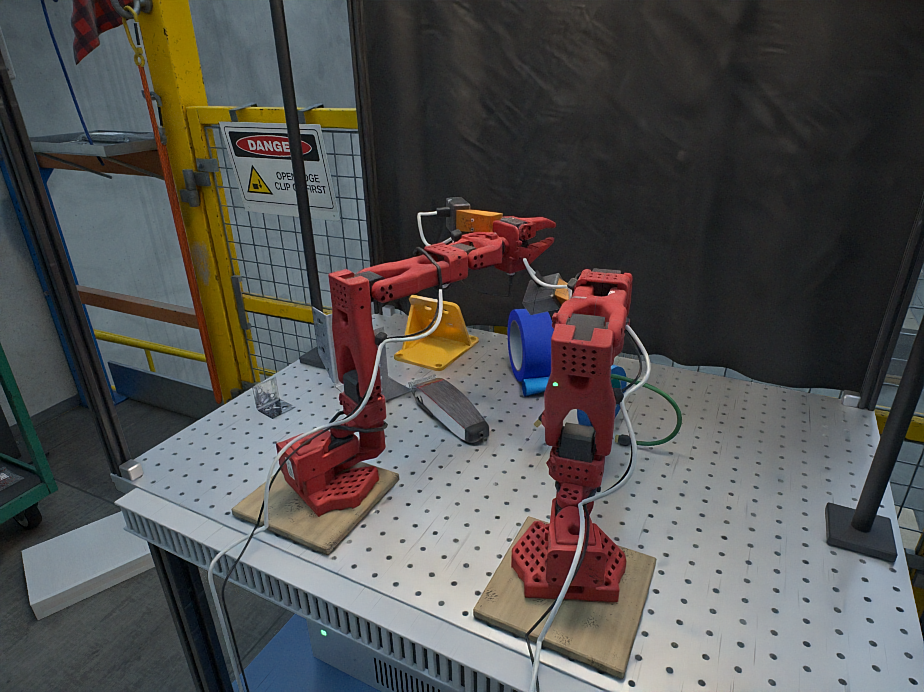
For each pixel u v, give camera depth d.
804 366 0.894
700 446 0.778
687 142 0.864
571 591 0.544
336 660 1.021
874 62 0.723
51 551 1.541
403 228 1.121
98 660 1.310
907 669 0.491
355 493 0.662
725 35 0.778
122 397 2.342
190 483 0.727
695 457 0.756
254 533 0.621
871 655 0.503
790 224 0.825
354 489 0.668
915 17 0.695
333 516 0.654
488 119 0.987
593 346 0.482
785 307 0.872
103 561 1.507
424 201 1.100
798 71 0.761
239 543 0.619
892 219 0.786
